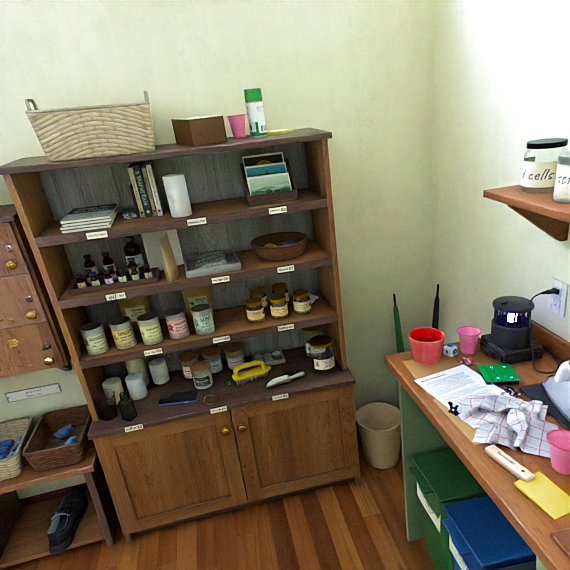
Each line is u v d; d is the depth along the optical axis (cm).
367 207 212.4
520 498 106.9
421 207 217.6
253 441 204.5
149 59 175.4
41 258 165.8
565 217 112.1
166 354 218.1
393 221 217.4
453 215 201.3
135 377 201.7
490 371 148.1
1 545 209.3
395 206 214.9
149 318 186.5
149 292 177.3
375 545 198.7
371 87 193.9
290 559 196.8
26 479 192.2
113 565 204.1
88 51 171.3
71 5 166.0
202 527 215.1
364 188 208.8
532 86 145.3
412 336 160.2
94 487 199.7
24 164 156.0
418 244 224.3
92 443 206.9
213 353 213.1
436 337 159.7
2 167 152.2
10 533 217.4
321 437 211.1
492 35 159.0
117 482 197.3
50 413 214.0
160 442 195.4
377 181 208.9
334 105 193.6
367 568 190.4
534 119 146.6
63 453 192.8
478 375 149.0
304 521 212.1
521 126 152.4
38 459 192.0
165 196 192.2
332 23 182.9
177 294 208.5
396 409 236.5
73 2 165.8
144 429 190.7
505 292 176.3
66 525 207.5
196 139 164.6
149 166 172.7
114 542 213.1
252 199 178.5
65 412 215.0
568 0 129.3
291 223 206.7
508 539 147.4
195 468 203.6
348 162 203.2
